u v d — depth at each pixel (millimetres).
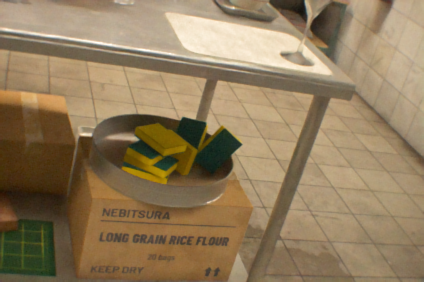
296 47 1423
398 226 2522
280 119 3217
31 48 1088
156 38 1223
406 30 3520
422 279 2210
